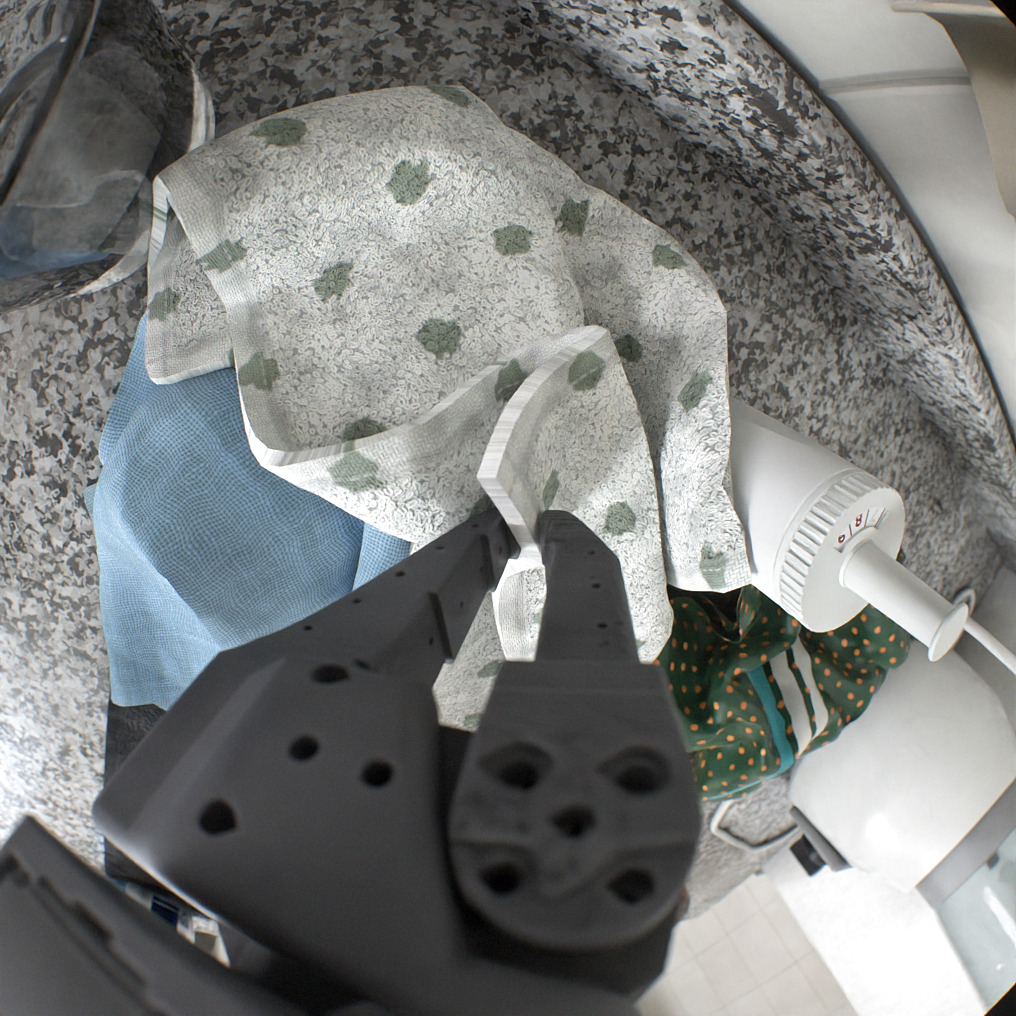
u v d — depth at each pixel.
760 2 0.077
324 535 0.133
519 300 0.125
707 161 0.145
